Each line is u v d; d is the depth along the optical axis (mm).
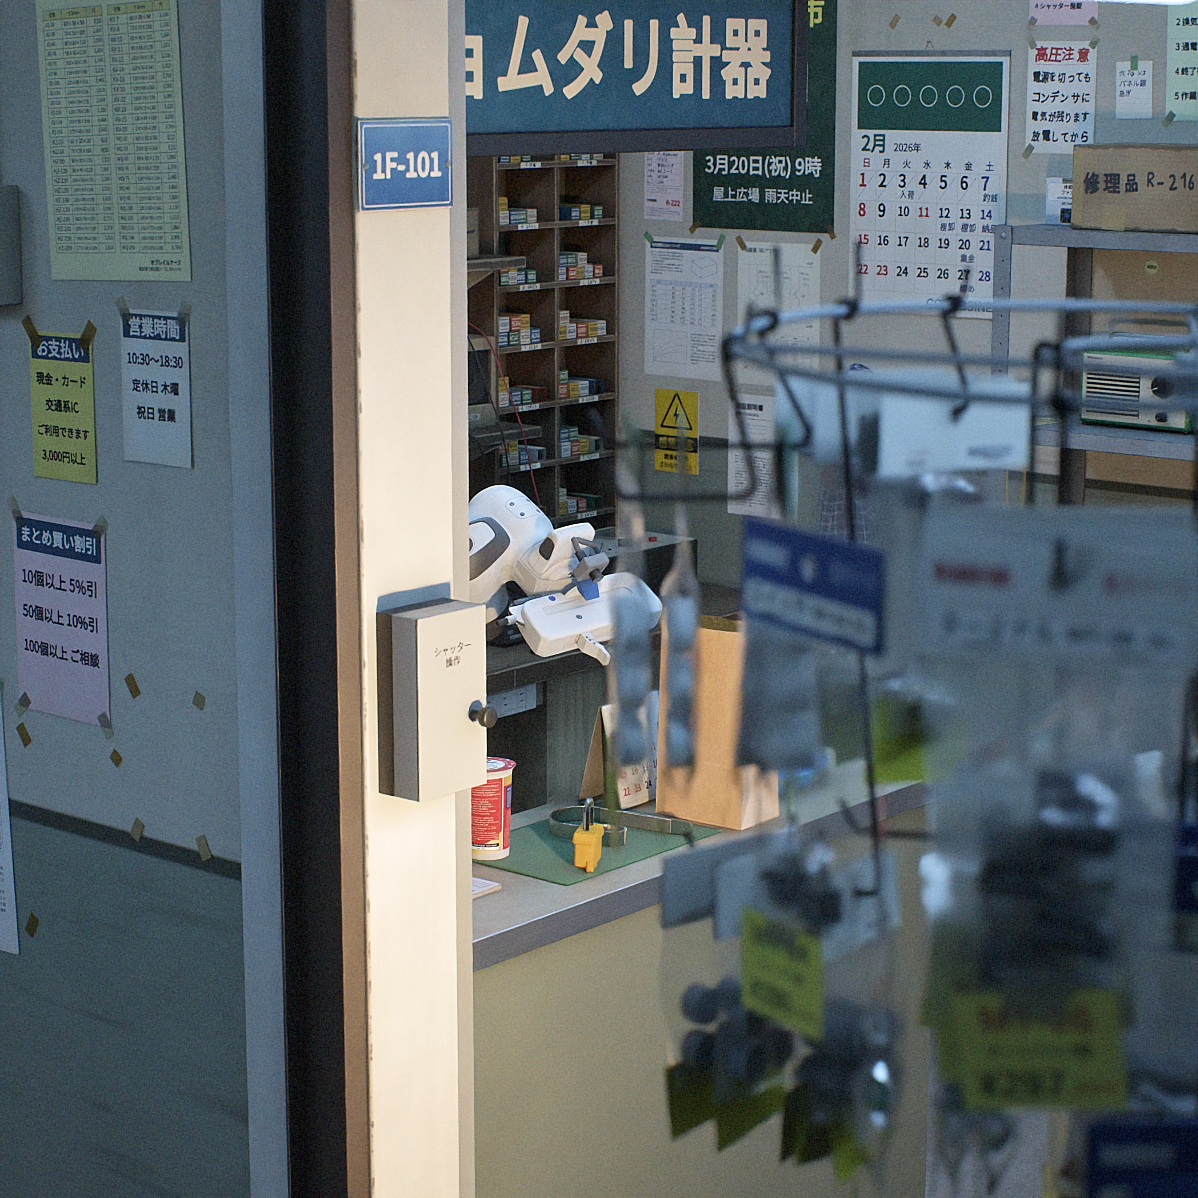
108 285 2615
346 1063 2471
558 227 5562
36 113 2649
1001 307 1035
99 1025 2800
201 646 2604
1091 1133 775
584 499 5752
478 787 3110
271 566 2477
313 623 2445
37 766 2803
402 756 2423
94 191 2606
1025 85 5073
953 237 5221
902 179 5278
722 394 5652
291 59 2358
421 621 2388
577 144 3015
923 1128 3639
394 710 2421
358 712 2426
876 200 5324
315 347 2391
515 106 2936
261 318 2437
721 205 5578
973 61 5134
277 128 2367
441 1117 2575
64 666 2744
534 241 5597
